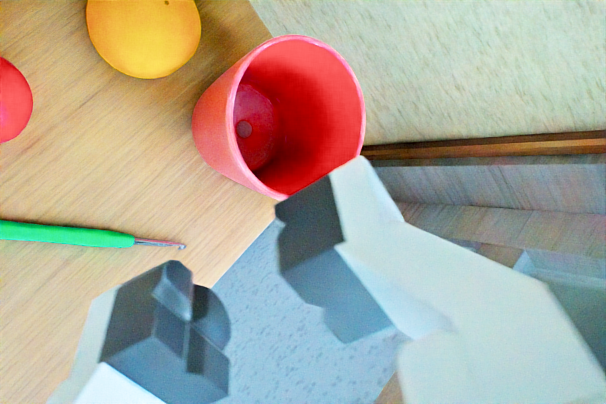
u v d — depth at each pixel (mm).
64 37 339
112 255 365
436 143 480
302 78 377
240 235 420
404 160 514
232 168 325
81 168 350
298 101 398
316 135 391
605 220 374
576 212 398
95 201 357
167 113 380
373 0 408
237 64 315
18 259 333
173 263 81
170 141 383
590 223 380
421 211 517
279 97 409
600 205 377
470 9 356
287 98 405
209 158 367
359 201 64
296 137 408
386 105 493
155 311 71
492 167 423
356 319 69
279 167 405
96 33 311
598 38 313
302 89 387
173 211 388
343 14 441
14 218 330
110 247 364
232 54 406
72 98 344
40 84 333
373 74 472
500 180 428
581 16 310
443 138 474
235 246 418
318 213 67
